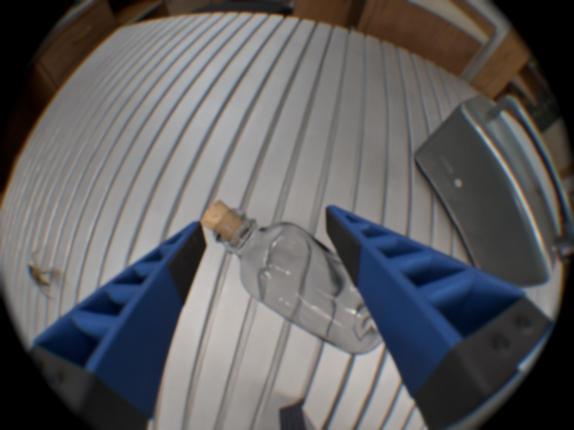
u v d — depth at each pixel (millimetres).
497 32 262
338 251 89
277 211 291
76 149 300
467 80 478
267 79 371
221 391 203
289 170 311
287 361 221
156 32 435
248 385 208
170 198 277
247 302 243
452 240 281
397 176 304
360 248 66
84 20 356
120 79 366
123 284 55
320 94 348
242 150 304
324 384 212
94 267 238
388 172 306
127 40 433
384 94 378
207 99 335
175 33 424
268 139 326
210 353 219
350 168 303
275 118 340
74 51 407
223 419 196
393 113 347
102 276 236
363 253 64
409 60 423
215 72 360
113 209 268
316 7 1852
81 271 237
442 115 362
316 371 218
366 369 218
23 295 194
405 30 444
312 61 381
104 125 317
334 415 195
